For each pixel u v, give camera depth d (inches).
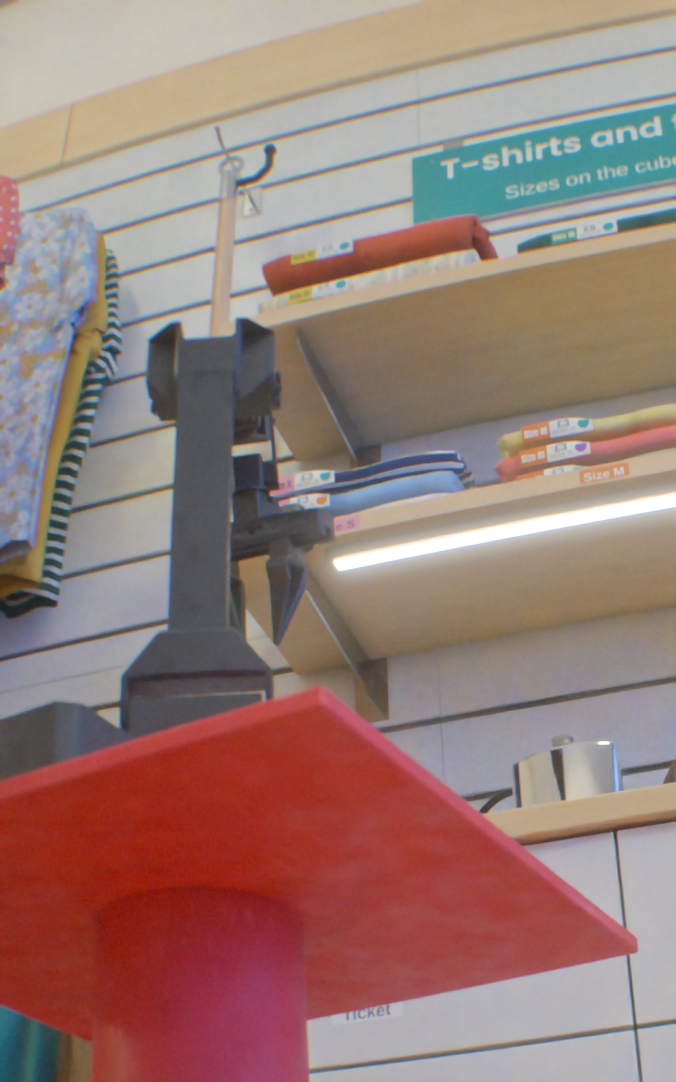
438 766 75.41
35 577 78.56
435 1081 51.86
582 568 72.59
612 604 75.62
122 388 87.39
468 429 82.08
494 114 90.45
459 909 42.05
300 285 75.52
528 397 80.46
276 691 78.32
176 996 37.89
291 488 70.35
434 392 79.25
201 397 46.56
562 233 73.07
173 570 44.56
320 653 76.70
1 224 74.80
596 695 75.94
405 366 77.17
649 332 76.90
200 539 44.98
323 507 69.83
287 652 76.27
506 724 75.61
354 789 35.11
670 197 85.92
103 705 80.04
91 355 83.82
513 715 75.72
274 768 33.81
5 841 35.61
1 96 101.58
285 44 95.73
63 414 81.86
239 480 60.62
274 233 90.41
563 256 71.51
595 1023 51.72
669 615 76.30
